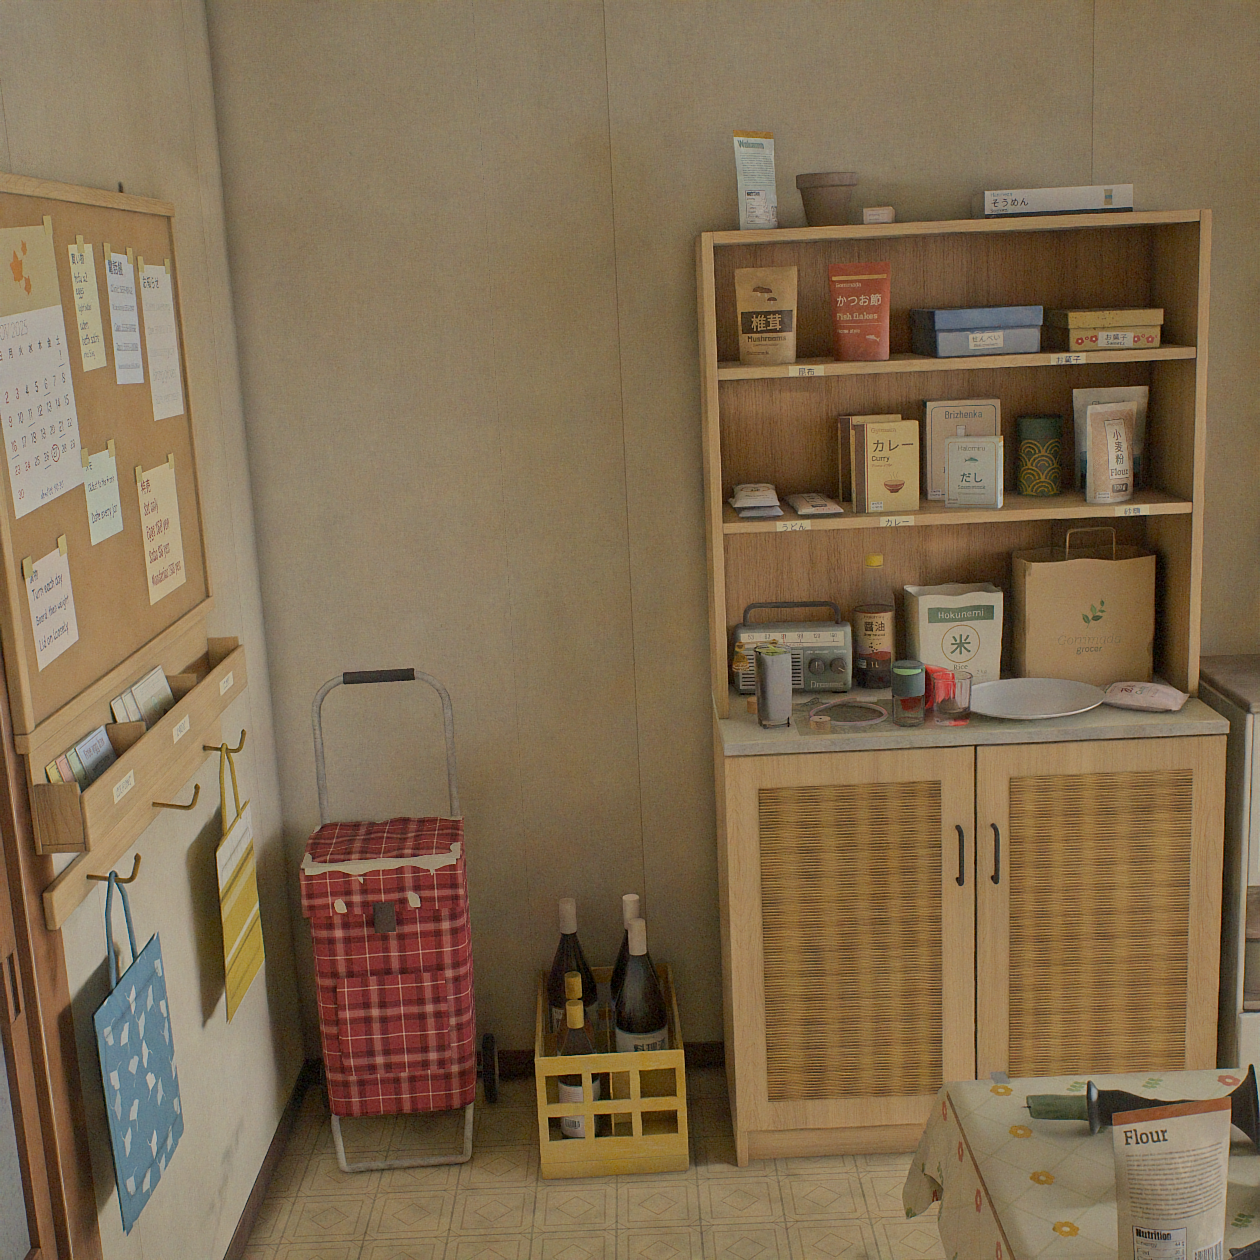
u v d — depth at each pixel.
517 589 3.234
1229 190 3.080
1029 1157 1.760
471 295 3.114
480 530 3.209
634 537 3.214
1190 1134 1.508
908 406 3.153
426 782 3.317
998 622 3.116
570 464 3.183
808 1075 2.994
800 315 3.115
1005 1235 1.623
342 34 3.014
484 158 3.062
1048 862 2.909
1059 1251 1.590
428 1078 3.091
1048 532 3.205
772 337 2.942
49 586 2.033
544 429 3.168
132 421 2.408
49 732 1.994
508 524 3.207
